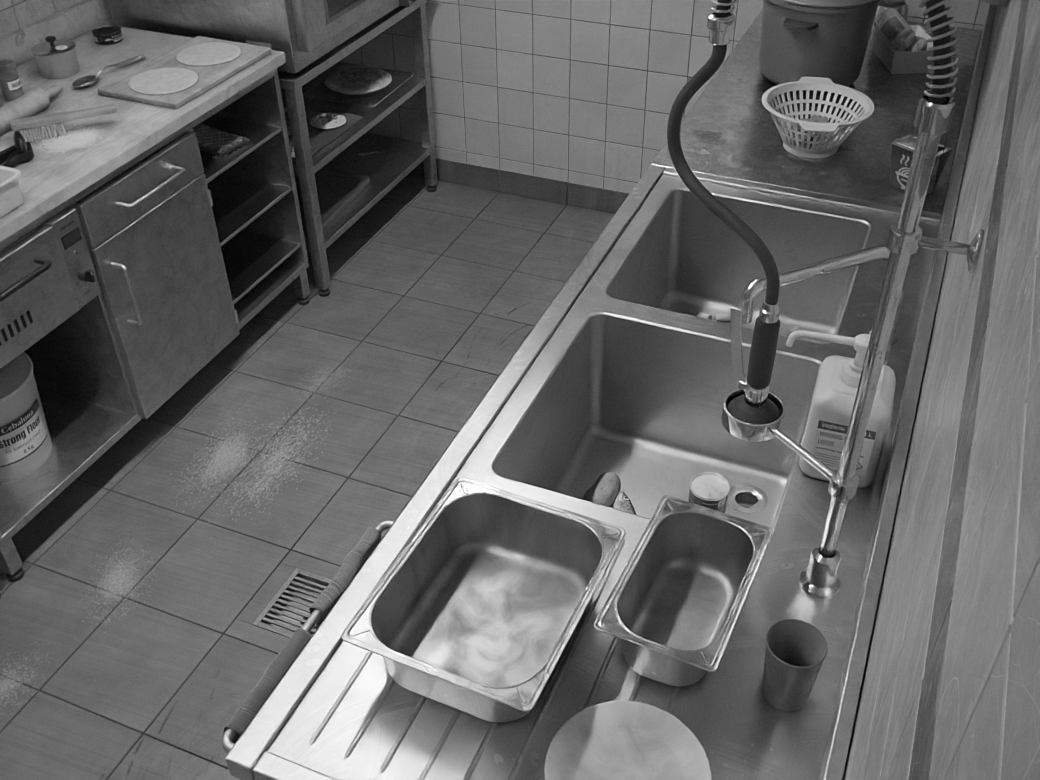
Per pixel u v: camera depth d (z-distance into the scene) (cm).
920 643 70.9
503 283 378.4
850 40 274.7
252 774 127.6
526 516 149.7
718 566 150.3
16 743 231.8
